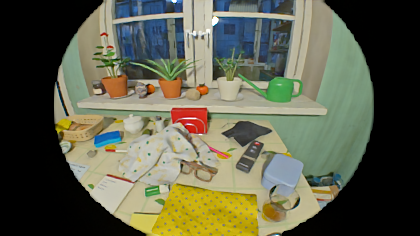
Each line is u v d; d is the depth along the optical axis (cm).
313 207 27.8
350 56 57.7
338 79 63.3
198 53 85.8
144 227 23.4
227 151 49.8
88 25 65.5
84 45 66.7
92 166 39.5
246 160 43.0
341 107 69.8
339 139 79.3
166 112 76.8
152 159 39.7
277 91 65.5
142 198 31.3
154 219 25.8
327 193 56.2
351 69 60.4
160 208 29.2
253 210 28.6
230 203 30.5
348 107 69.5
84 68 69.6
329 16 52.9
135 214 26.3
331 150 83.5
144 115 78.5
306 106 62.9
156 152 40.5
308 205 28.7
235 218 27.2
